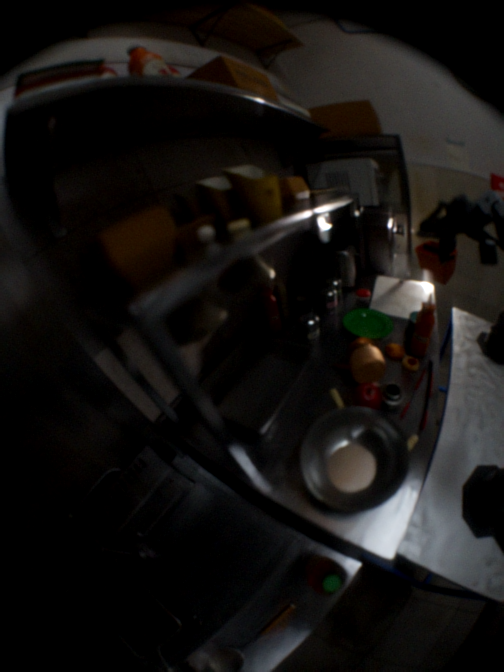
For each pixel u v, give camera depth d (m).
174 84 0.108
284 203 0.380
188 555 0.434
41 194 0.209
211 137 0.417
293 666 0.437
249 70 0.150
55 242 0.297
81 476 0.482
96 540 0.387
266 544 0.408
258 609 0.420
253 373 0.725
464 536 0.231
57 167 0.207
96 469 0.515
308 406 0.573
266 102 0.222
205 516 0.497
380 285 0.820
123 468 0.586
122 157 0.298
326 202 0.416
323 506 0.393
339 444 0.465
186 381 0.269
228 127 0.382
